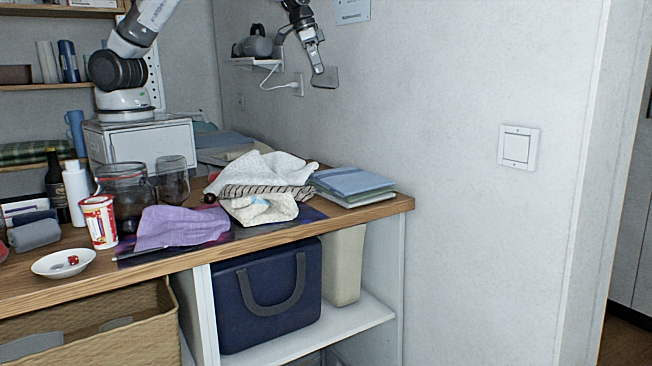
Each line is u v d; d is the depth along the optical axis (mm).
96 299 1321
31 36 2159
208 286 984
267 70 1963
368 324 1303
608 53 737
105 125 1129
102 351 987
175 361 1098
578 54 764
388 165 1296
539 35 820
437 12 1029
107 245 938
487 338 1063
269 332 1215
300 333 1263
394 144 1254
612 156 823
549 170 846
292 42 1716
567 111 796
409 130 1186
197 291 972
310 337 1243
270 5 1838
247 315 1160
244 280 1112
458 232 1087
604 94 760
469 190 1032
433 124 1101
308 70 1638
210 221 1059
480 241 1029
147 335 1035
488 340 1061
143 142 1193
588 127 765
